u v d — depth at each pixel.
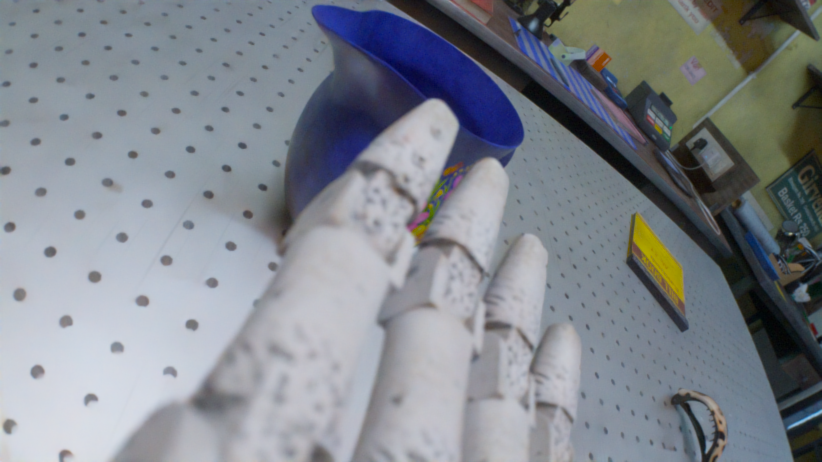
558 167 0.564
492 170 0.092
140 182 0.193
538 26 1.002
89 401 0.133
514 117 0.207
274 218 0.232
